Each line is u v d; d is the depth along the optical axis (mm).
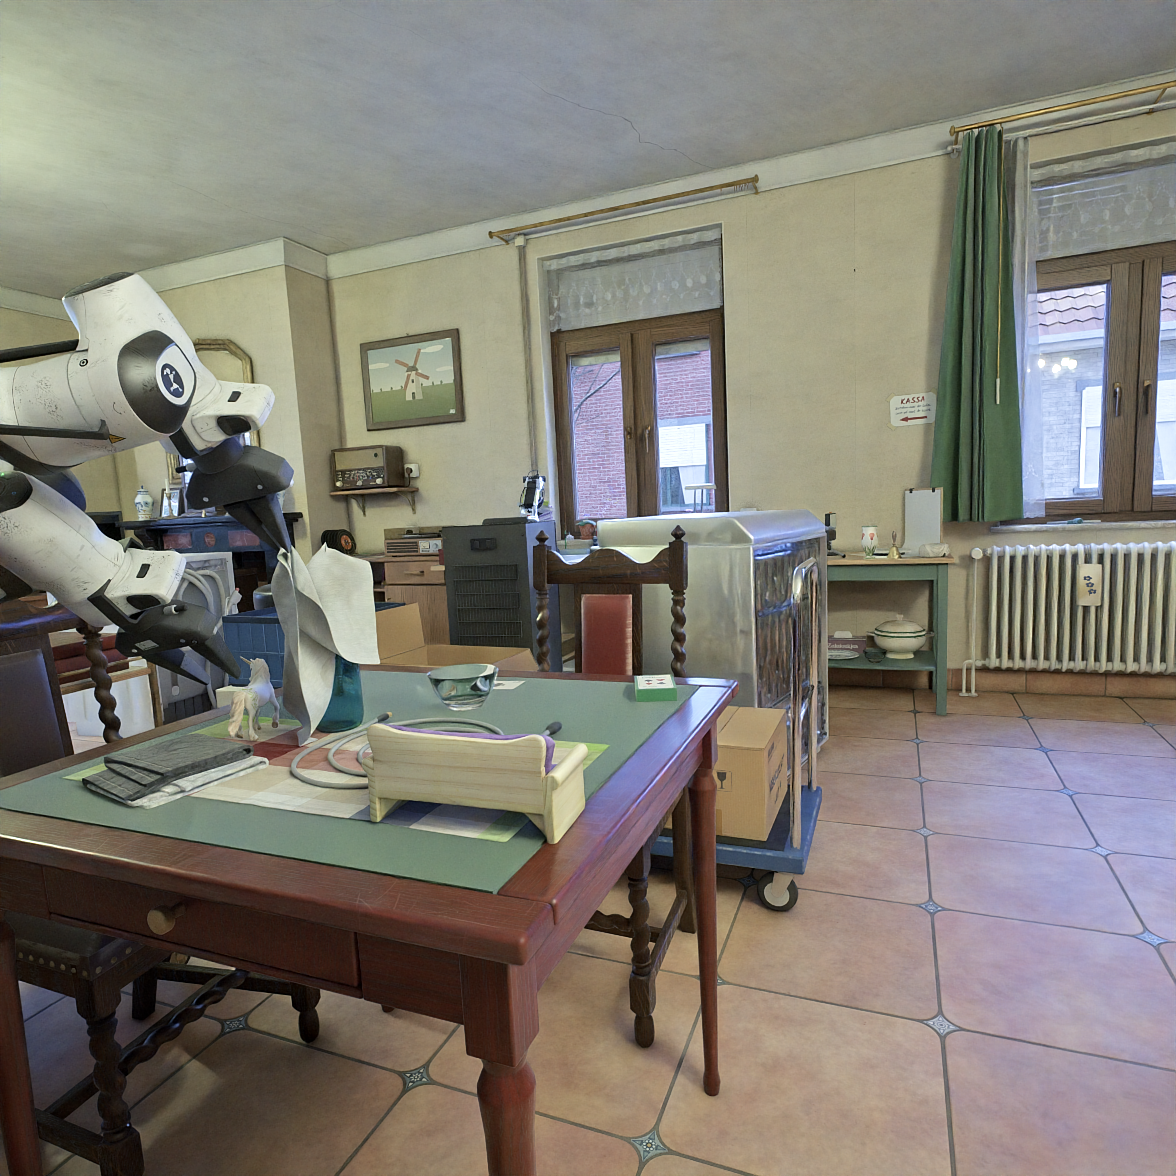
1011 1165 1151
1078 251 3467
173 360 726
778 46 2826
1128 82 3190
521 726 1055
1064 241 3603
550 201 4154
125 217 4079
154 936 756
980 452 3473
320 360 4906
